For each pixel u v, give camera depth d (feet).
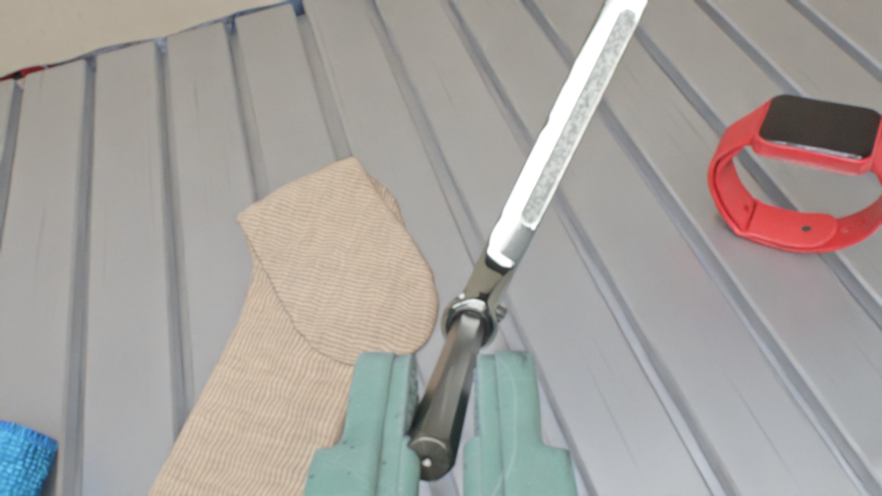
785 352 0.921
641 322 0.970
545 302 1.007
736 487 0.820
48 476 0.928
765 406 0.875
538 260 1.055
